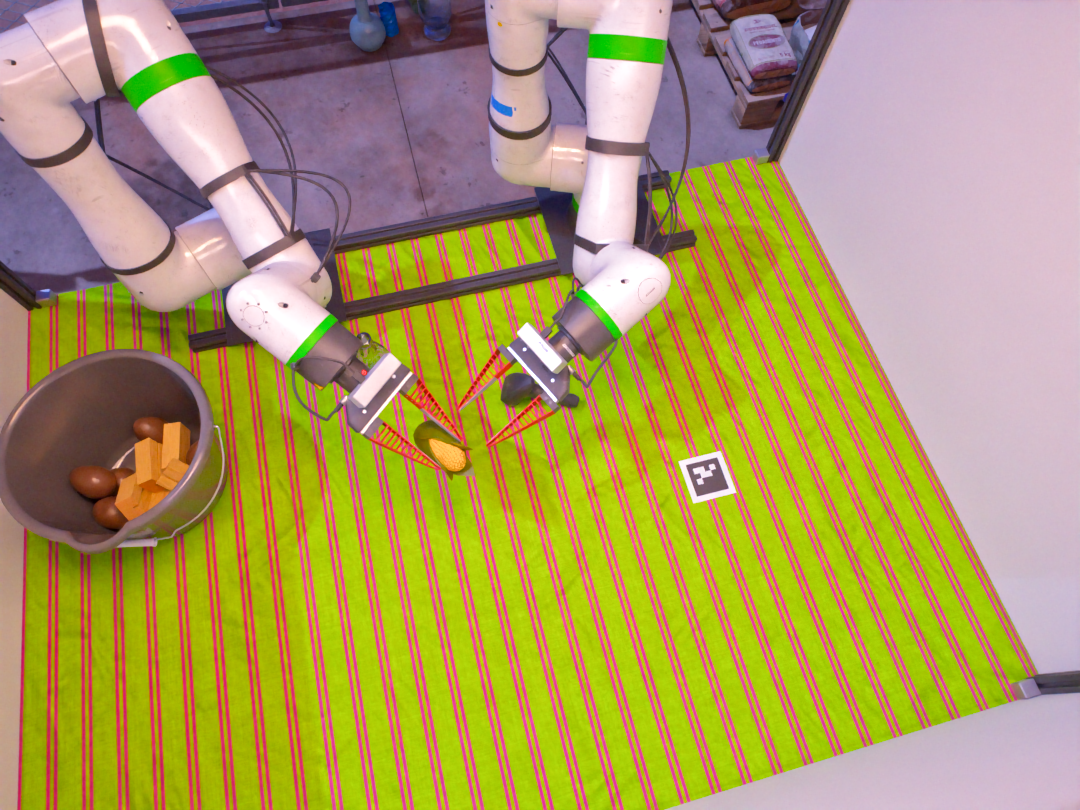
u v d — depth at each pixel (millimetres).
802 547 1415
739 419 1522
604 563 1394
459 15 3266
